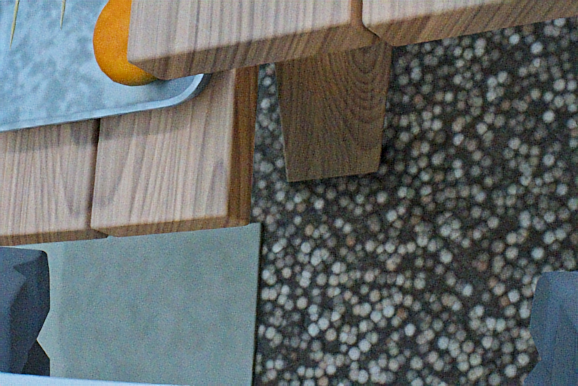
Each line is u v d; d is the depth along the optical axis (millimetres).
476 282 1453
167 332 1639
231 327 1593
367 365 1487
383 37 738
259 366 1561
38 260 109
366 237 1546
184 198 1142
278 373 1544
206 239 1657
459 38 1572
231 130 1143
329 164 1547
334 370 1507
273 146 1660
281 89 1324
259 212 1637
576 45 1487
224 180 1127
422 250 1502
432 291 1477
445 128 1541
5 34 1322
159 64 806
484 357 1416
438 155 1533
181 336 1626
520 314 1412
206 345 1602
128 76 1164
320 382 1511
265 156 1661
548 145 1464
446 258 1482
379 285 1515
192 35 785
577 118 1456
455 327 1447
